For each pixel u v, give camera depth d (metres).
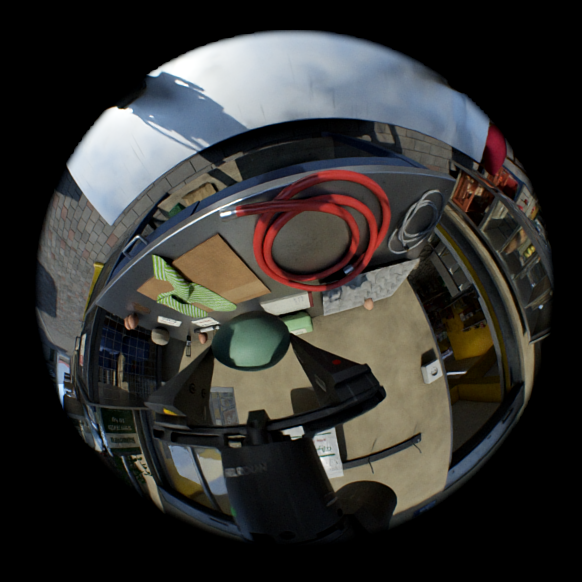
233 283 0.316
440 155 0.528
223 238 0.216
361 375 0.081
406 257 0.360
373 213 0.220
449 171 0.630
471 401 0.959
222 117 0.102
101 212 0.112
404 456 0.257
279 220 0.196
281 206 0.161
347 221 0.209
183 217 0.237
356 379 0.080
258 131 0.502
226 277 0.294
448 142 0.105
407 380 0.440
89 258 0.589
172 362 0.672
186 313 0.390
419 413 0.349
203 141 0.125
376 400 0.079
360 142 0.331
